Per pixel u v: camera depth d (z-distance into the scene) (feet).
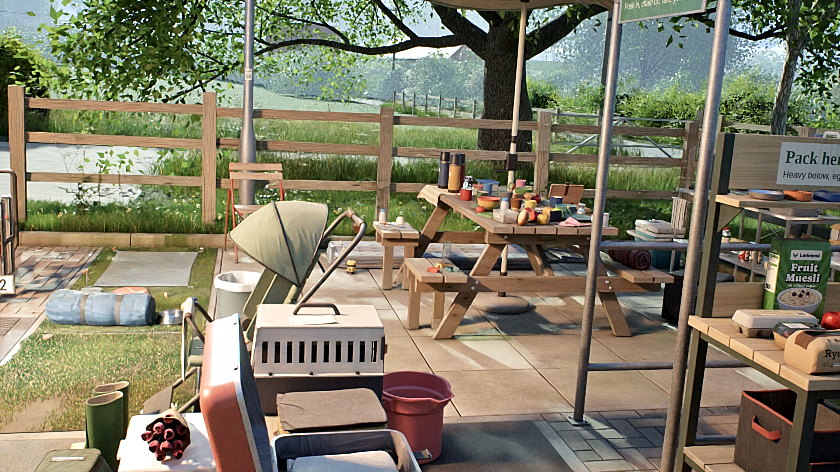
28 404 11.809
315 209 9.828
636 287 16.568
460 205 17.608
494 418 12.304
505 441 11.514
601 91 105.831
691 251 9.203
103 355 14.001
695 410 8.915
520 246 24.452
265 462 6.483
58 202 26.623
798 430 7.152
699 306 8.730
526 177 38.737
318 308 9.017
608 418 12.563
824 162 8.652
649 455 11.341
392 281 20.505
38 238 22.220
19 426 11.078
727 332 8.206
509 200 17.651
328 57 49.888
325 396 8.113
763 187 8.550
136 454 7.900
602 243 11.834
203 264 21.121
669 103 90.594
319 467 6.810
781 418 7.820
